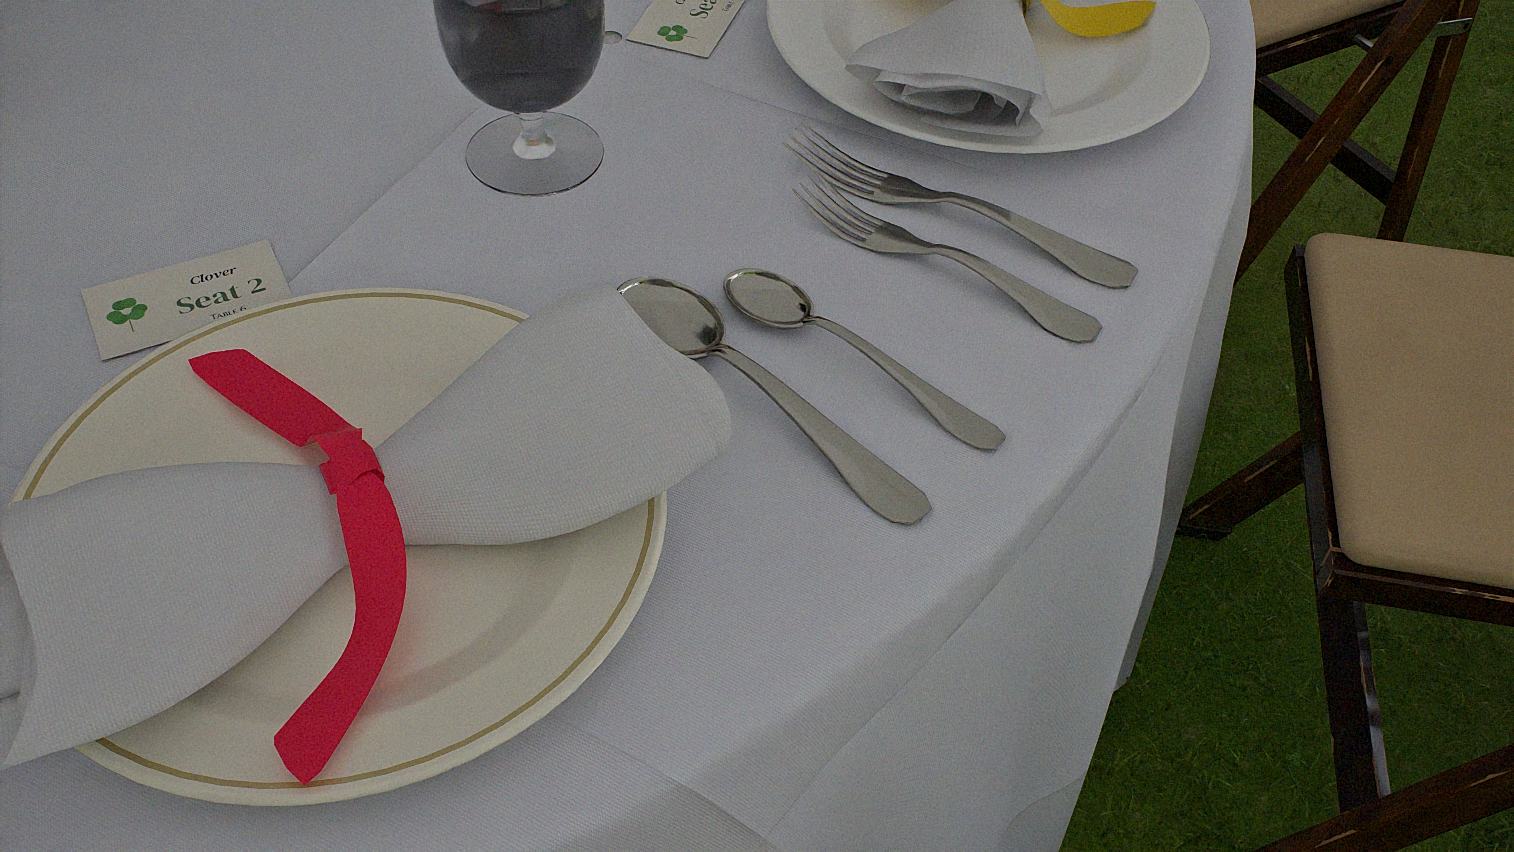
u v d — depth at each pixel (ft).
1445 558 3.176
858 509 1.936
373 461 1.772
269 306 2.052
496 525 1.782
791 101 2.566
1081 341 2.164
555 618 1.726
